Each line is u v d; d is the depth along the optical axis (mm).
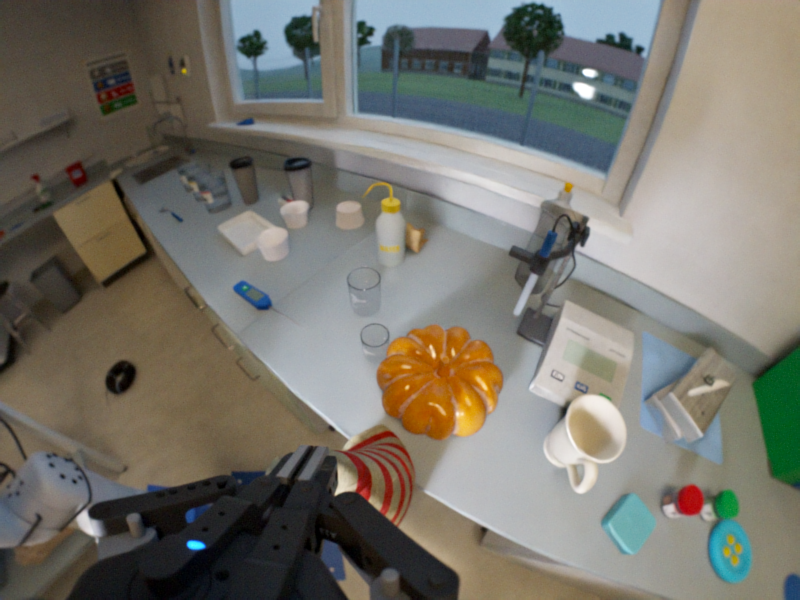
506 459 368
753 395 386
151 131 1911
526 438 392
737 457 293
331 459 124
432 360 405
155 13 1009
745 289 393
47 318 1383
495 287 650
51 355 1158
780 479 221
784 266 303
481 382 369
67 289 1439
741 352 437
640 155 501
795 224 257
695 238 439
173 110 1420
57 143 1170
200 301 866
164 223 834
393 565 54
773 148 238
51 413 882
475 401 347
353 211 778
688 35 253
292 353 493
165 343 1431
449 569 52
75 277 1714
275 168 1181
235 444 1077
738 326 436
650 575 198
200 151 1548
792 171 226
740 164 301
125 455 890
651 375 463
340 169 961
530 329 542
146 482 833
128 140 1750
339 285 632
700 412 316
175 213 850
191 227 809
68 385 1051
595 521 281
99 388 1107
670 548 219
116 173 1337
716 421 360
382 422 411
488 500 324
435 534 874
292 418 1214
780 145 225
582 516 291
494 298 623
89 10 847
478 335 545
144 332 1466
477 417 343
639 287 573
